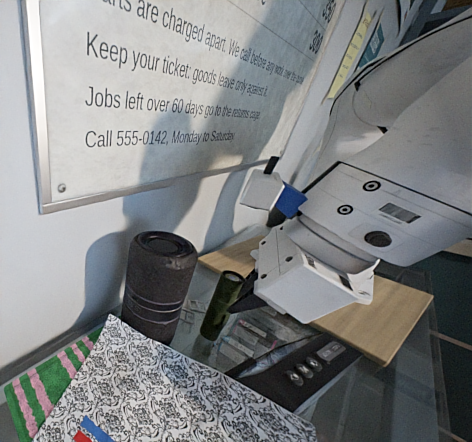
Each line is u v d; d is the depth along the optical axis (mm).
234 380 220
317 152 921
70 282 303
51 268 271
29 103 184
